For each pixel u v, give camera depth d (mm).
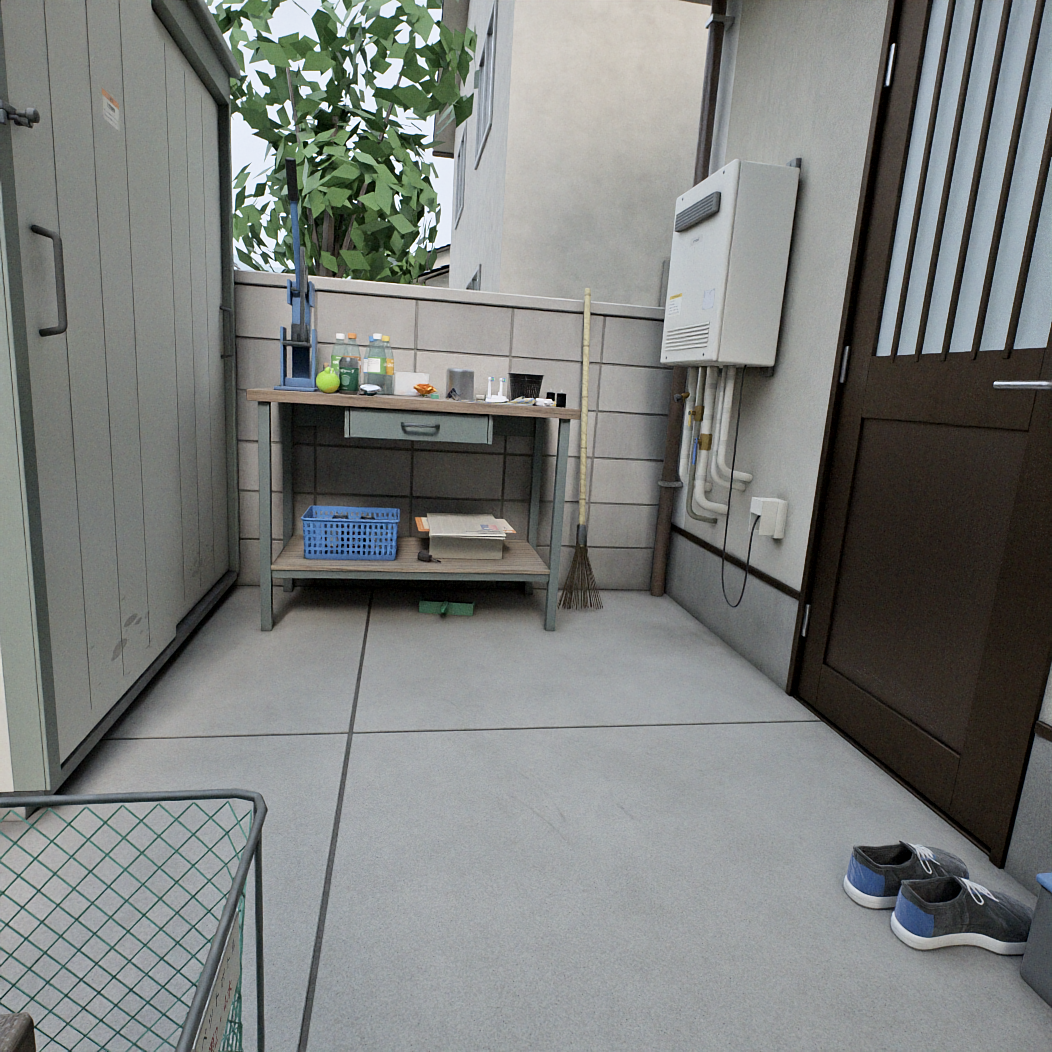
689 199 2405
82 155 1388
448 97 4165
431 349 2777
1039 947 1071
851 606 1881
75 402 1385
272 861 1256
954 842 1444
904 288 1696
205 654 2144
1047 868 1273
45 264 1258
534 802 1488
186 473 2199
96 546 1502
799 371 2129
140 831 1314
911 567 1665
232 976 551
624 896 1226
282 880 1211
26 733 1277
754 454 2387
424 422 2314
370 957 1062
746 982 1061
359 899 1178
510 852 1323
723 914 1199
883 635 1754
